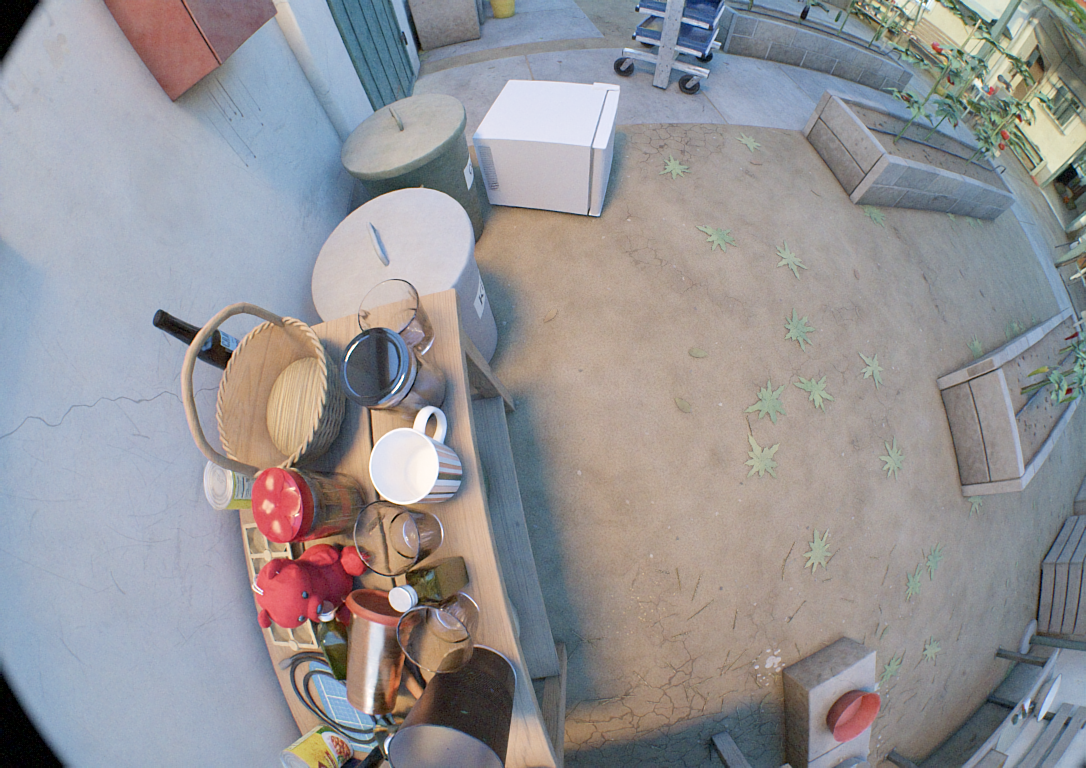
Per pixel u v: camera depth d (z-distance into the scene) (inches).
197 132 13.00
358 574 14.30
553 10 84.67
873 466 41.59
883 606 34.64
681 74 69.30
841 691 25.39
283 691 12.14
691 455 42.74
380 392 13.07
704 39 58.03
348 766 9.93
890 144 47.98
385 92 48.51
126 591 5.74
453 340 19.34
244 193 19.78
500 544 31.70
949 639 30.15
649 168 57.17
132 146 7.59
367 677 10.81
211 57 9.00
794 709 28.22
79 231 5.35
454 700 8.87
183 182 12.88
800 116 66.38
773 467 41.91
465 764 8.04
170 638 6.99
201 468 14.03
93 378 7.00
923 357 46.93
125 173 7.71
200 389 15.21
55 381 4.50
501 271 50.37
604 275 50.18
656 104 64.00
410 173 32.76
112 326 8.42
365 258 26.19
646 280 50.00
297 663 12.85
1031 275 57.31
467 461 17.39
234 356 15.21
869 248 53.67
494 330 44.51
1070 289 59.42
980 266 55.26
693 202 54.85
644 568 38.61
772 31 66.38
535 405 44.61
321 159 32.20
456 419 18.03
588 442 43.27
